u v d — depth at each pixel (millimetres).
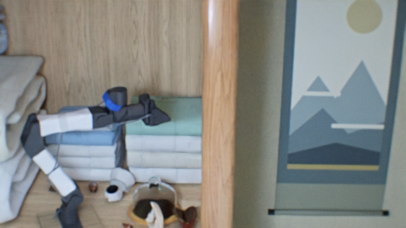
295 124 2685
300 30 2537
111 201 2748
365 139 2697
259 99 2658
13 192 2672
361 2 2485
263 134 2714
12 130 2625
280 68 2605
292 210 2822
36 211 2669
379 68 2581
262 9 2519
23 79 2692
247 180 2797
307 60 2581
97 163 2857
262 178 2790
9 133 2596
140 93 3067
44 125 2362
